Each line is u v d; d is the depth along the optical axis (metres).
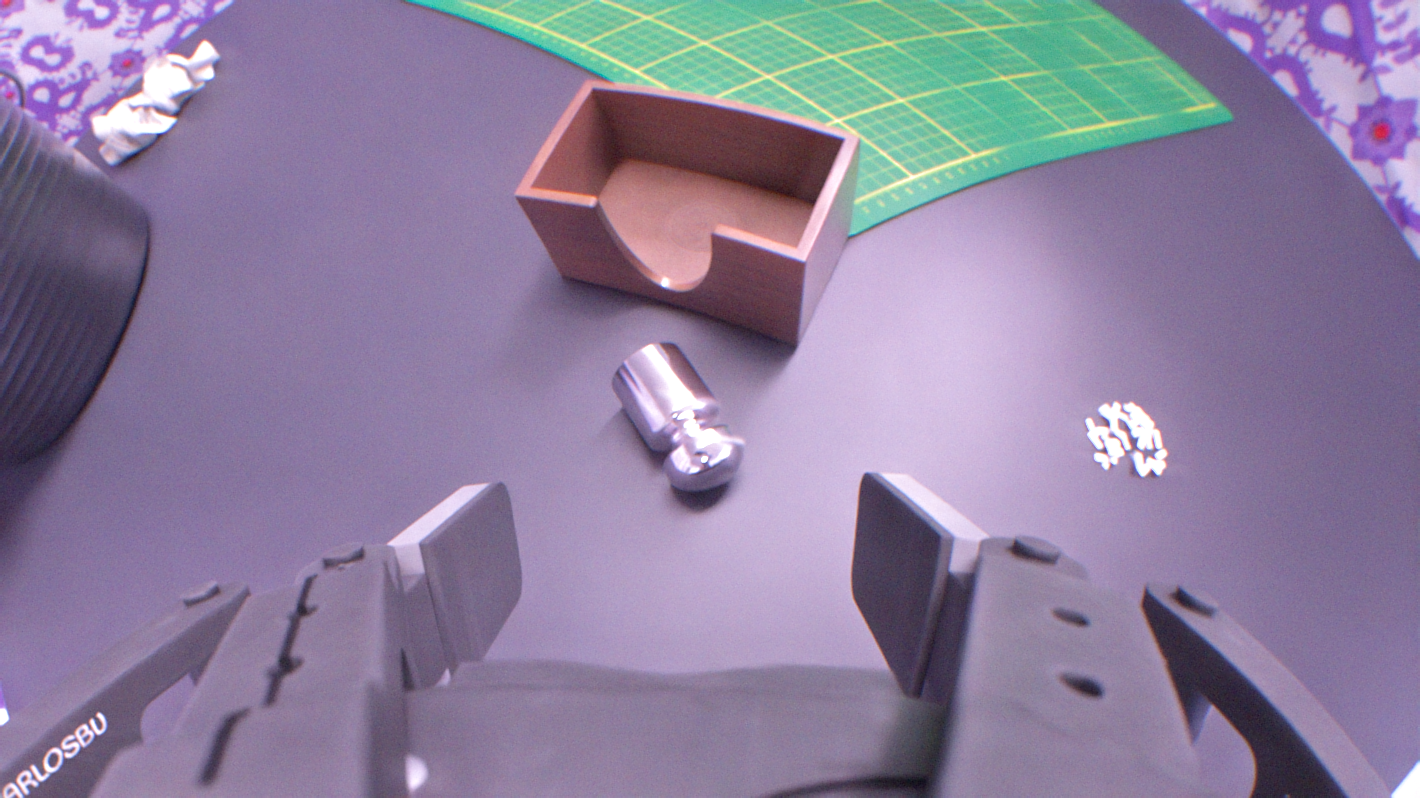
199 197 0.287
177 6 0.219
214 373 0.298
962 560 0.052
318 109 0.241
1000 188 0.124
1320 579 0.088
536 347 0.228
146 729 0.356
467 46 0.198
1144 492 0.138
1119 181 0.081
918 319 0.165
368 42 0.217
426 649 0.075
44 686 0.404
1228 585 0.125
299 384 0.277
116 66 0.269
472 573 0.084
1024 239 0.129
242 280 0.282
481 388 0.241
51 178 0.196
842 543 0.198
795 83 0.144
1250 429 0.095
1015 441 0.161
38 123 0.170
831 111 0.144
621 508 0.228
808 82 0.141
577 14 0.167
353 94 0.231
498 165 0.214
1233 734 0.134
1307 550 0.091
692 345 0.204
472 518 0.083
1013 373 0.153
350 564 0.065
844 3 0.102
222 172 0.277
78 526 0.365
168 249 0.303
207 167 0.281
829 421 0.190
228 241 0.282
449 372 0.245
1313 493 0.078
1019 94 0.085
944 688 0.056
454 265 0.234
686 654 0.228
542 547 0.243
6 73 0.113
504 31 0.185
